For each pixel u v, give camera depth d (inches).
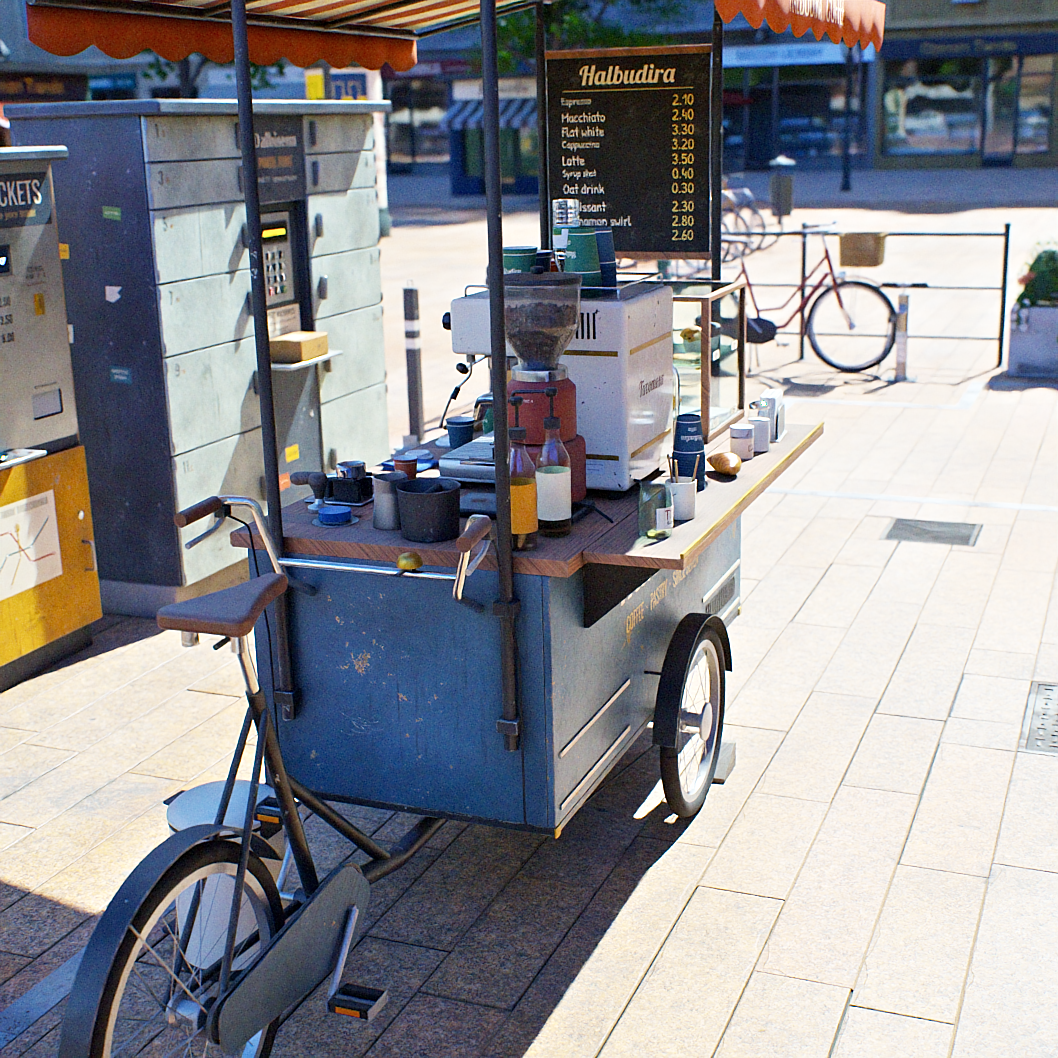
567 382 130.12
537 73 175.93
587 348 135.40
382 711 130.28
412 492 129.58
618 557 121.73
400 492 126.14
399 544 126.09
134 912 94.12
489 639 124.49
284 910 116.13
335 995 113.37
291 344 236.84
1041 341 404.97
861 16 151.15
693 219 173.71
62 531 203.55
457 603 124.76
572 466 130.85
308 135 242.86
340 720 132.17
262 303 123.24
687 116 170.98
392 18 171.16
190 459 219.34
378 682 129.67
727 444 161.51
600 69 173.33
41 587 200.43
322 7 155.17
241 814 125.91
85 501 207.58
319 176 244.92
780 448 158.89
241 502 122.91
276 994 107.34
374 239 266.65
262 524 123.70
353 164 257.51
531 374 128.80
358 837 122.98
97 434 219.50
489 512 132.89
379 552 126.33
